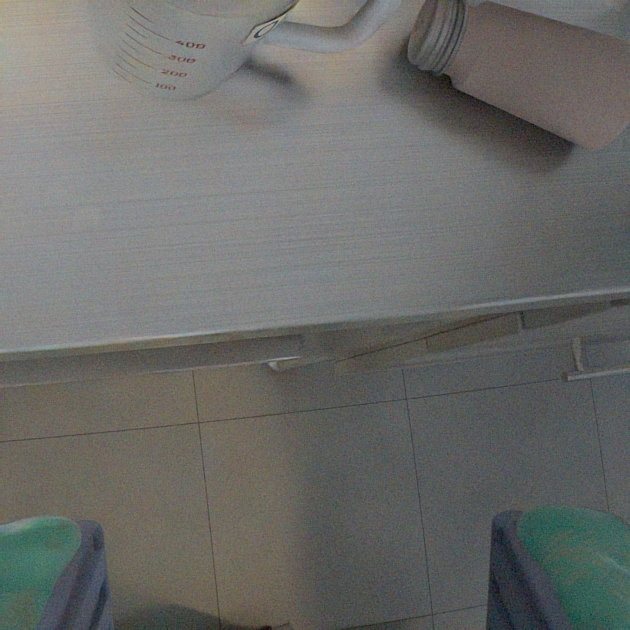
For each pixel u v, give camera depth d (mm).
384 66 464
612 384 1308
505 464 1279
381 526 1256
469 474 1274
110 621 98
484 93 437
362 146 454
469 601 1237
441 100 461
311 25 434
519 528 83
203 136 452
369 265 442
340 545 1249
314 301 438
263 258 441
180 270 438
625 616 67
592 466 1282
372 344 986
